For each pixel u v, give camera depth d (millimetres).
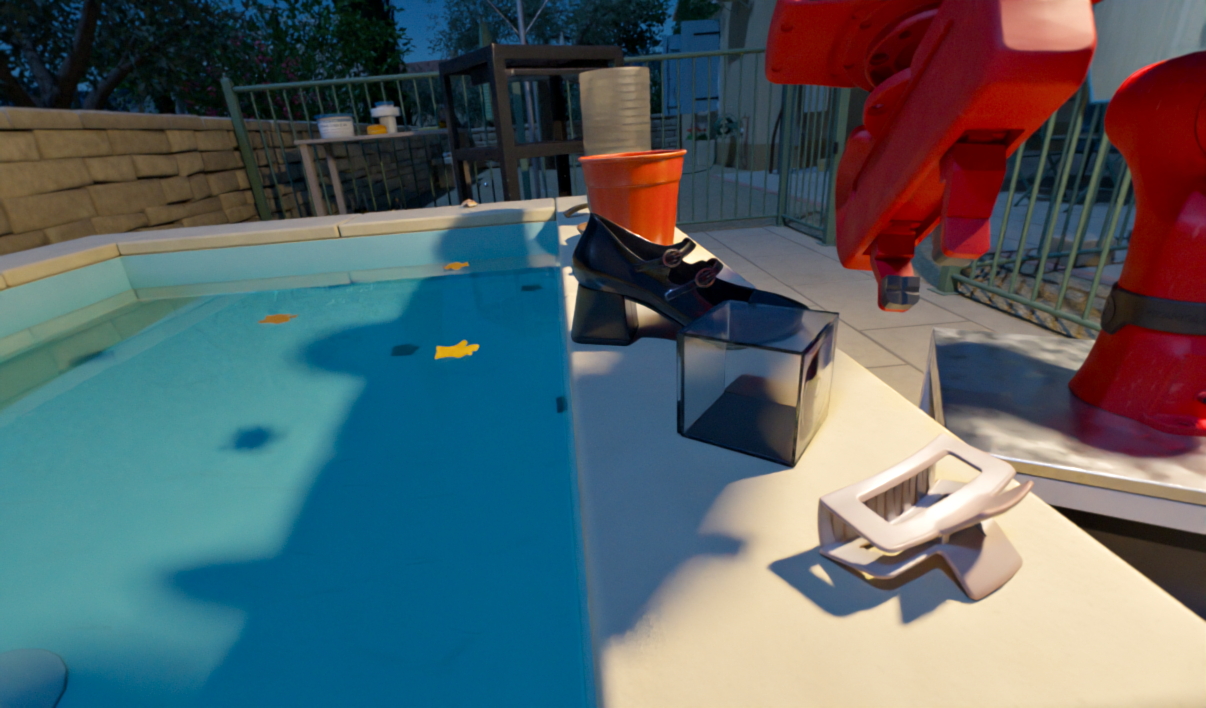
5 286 1245
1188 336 598
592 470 346
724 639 227
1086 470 560
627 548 280
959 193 246
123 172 2546
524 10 9452
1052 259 2508
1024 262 2566
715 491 317
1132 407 639
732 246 3347
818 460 338
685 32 8671
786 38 322
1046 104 215
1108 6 1438
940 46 258
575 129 13501
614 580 260
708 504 307
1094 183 1595
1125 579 240
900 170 287
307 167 3156
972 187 244
